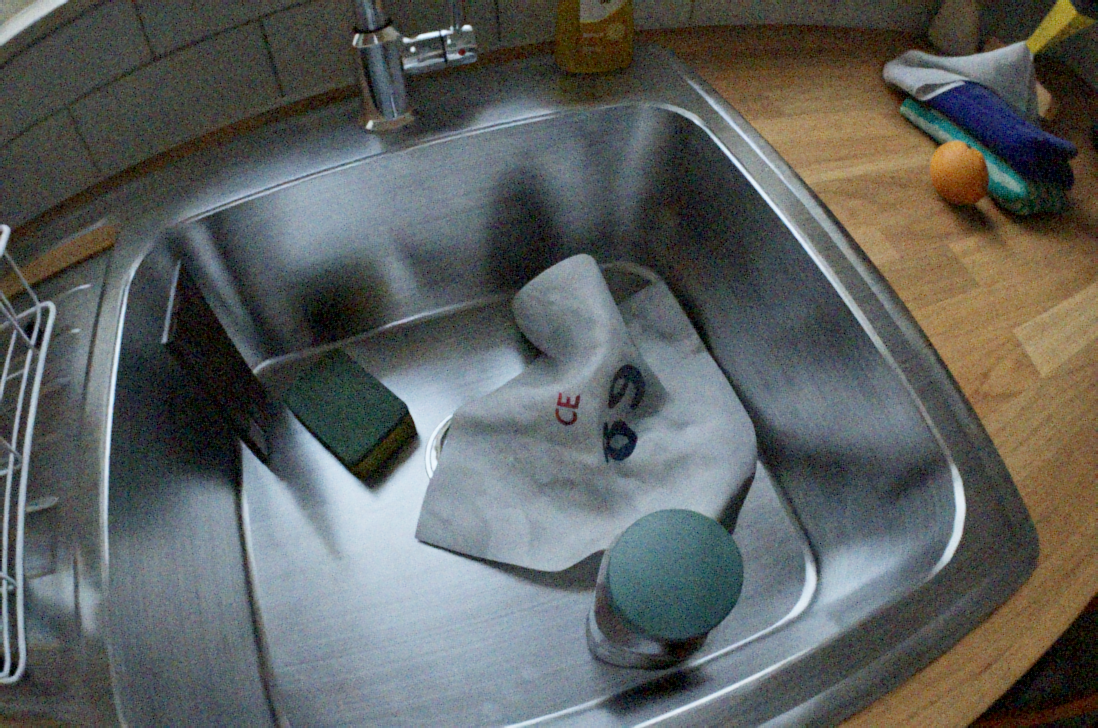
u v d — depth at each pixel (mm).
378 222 446
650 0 492
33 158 382
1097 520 217
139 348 348
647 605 261
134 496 290
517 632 381
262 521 430
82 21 314
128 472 292
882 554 304
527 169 452
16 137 355
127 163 440
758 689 202
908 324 298
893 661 198
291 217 414
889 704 190
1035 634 191
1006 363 284
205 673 284
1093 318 301
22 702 187
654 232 521
